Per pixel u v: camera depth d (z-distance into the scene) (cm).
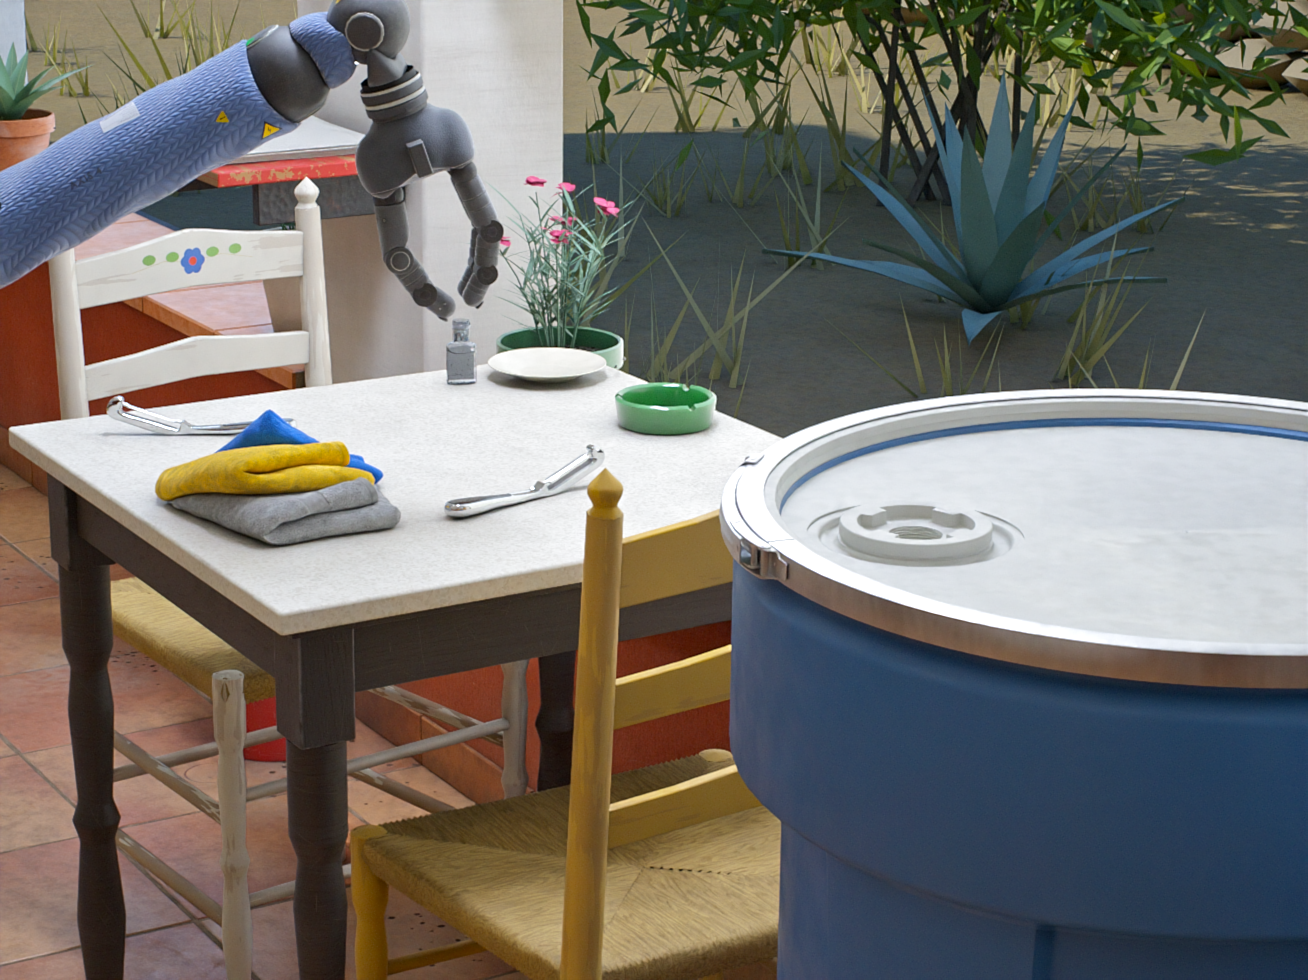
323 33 256.6
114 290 336.3
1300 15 813.8
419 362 390.3
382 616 249.2
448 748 398.2
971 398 215.6
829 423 208.1
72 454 290.6
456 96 381.1
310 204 351.4
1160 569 182.3
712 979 297.7
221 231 344.1
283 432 275.3
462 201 264.9
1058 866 167.2
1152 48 732.7
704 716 338.1
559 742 339.5
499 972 343.2
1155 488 200.1
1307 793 163.6
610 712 234.2
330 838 255.7
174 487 271.3
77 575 300.5
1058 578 180.2
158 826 384.2
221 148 258.0
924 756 170.1
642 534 231.8
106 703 306.1
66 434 297.9
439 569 255.8
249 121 257.5
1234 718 162.4
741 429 303.3
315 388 317.8
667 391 308.8
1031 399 216.5
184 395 466.9
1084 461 206.5
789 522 191.1
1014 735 166.2
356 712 423.7
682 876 265.0
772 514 186.7
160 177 257.6
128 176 256.3
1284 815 163.9
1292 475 203.7
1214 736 162.6
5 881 366.2
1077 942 171.9
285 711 253.5
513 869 264.4
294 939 351.1
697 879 264.0
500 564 257.4
